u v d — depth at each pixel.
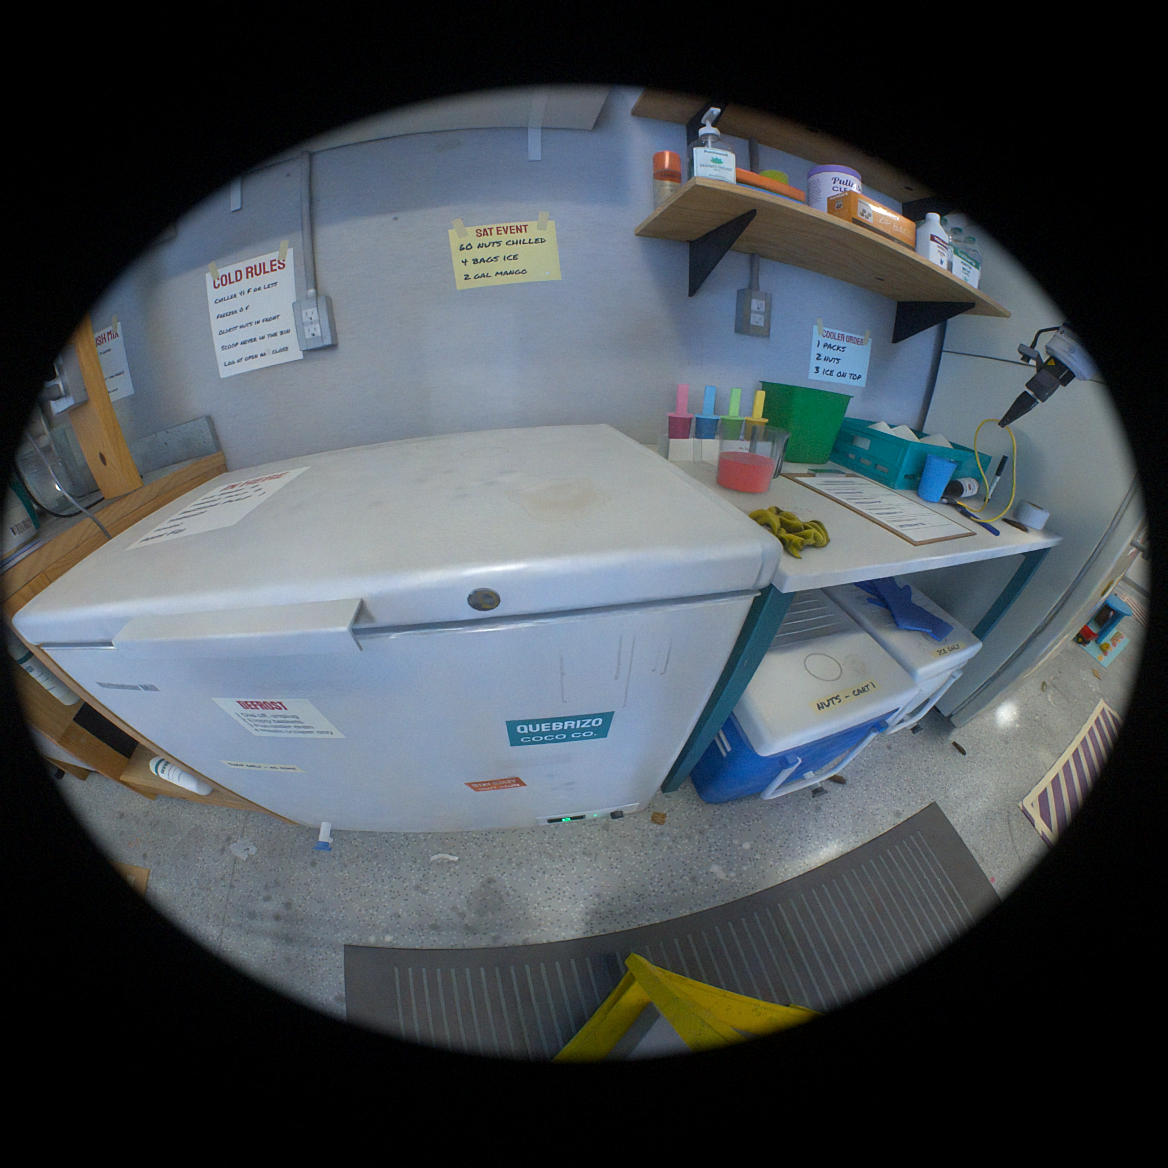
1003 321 0.441
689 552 0.250
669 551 0.249
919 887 0.436
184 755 0.358
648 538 0.261
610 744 0.426
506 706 0.335
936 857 0.487
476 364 0.654
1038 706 0.775
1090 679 0.782
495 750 0.395
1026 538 0.428
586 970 0.415
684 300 0.613
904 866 0.497
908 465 0.570
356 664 0.270
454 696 0.314
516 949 0.455
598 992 0.369
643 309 0.621
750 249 0.509
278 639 0.195
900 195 0.368
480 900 0.556
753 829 0.682
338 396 0.636
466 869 0.621
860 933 0.387
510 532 0.272
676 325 0.650
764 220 0.362
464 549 0.251
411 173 0.357
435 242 0.471
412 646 0.266
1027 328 0.390
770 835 0.661
